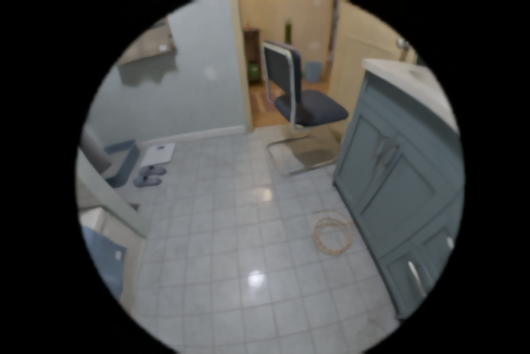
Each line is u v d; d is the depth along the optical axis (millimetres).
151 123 1513
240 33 1130
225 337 693
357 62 1112
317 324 719
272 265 914
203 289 837
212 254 964
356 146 871
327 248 952
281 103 1173
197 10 959
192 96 1419
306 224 1069
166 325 711
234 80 1391
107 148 1527
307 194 1224
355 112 814
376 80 628
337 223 1053
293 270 893
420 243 536
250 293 824
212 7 968
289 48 745
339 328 699
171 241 1017
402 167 596
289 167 1417
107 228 738
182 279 869
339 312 746
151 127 1542
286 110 1109
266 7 2079
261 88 2615
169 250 979
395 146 587
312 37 2481
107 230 732
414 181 550
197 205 1194
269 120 1935
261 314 759
